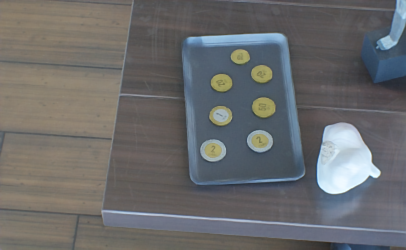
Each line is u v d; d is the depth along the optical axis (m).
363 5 1.162
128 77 1.103
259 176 1.032
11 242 1.829
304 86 1.099
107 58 2.059
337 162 0.992
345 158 0.988
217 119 1.066
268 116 1.070
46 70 2.041
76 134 1.957
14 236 1.836
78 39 2.086
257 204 1.018
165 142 1.058
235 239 1.835
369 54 1.094
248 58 1.111
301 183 1.032
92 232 1.841
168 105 1.084
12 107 1.991
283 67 1.107
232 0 1.166
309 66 1.113
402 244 1.022
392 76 1.101
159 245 1.828
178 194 1.024
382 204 1.019
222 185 1.030
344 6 1.162
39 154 1.932
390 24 1.147
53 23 2.108
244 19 1.149
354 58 1.120
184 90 1.094
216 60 1.113
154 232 1.842
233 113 1.075
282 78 1.100
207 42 1.124
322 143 1.014
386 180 1.034
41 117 1.979
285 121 1.070
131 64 1.113
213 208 1.015
